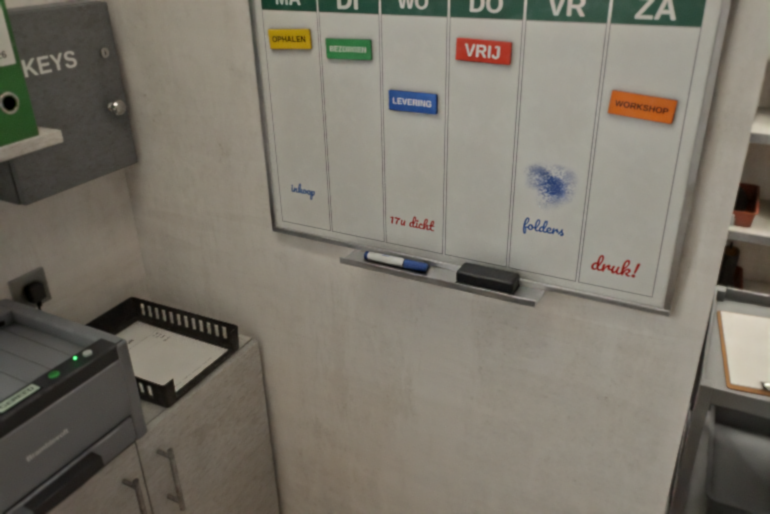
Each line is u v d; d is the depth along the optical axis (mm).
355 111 1247
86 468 1172
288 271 1520
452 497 1565
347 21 1179
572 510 1408
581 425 1310
